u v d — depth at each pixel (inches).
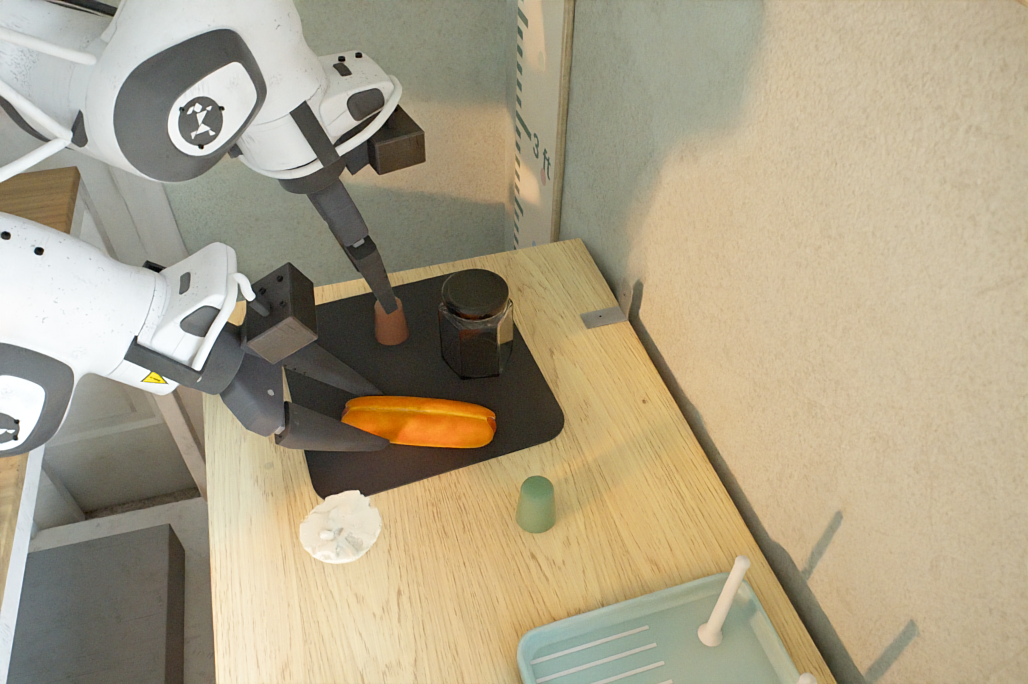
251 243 51.33
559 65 37.29
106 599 52.39
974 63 15.54
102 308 21.96
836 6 19.00
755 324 25.77
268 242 51.66
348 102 24.27
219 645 24.64
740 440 28.44
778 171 22.76
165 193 46.79
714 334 28.71
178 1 19.48
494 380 32.28
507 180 53.25
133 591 52.81
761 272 24.76
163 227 47.90
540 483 28.99
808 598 26.05
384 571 26.47
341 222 26.17
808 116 20.91
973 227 16.40
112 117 19.09
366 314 34.85
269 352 24.35
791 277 23.23
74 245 21.91
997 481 17.17
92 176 47.12
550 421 30.85
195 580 57.68
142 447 64.20
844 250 20.62
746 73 23.30
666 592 25.19
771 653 24.41
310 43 43.45
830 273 21.39
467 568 26.59
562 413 31.14
